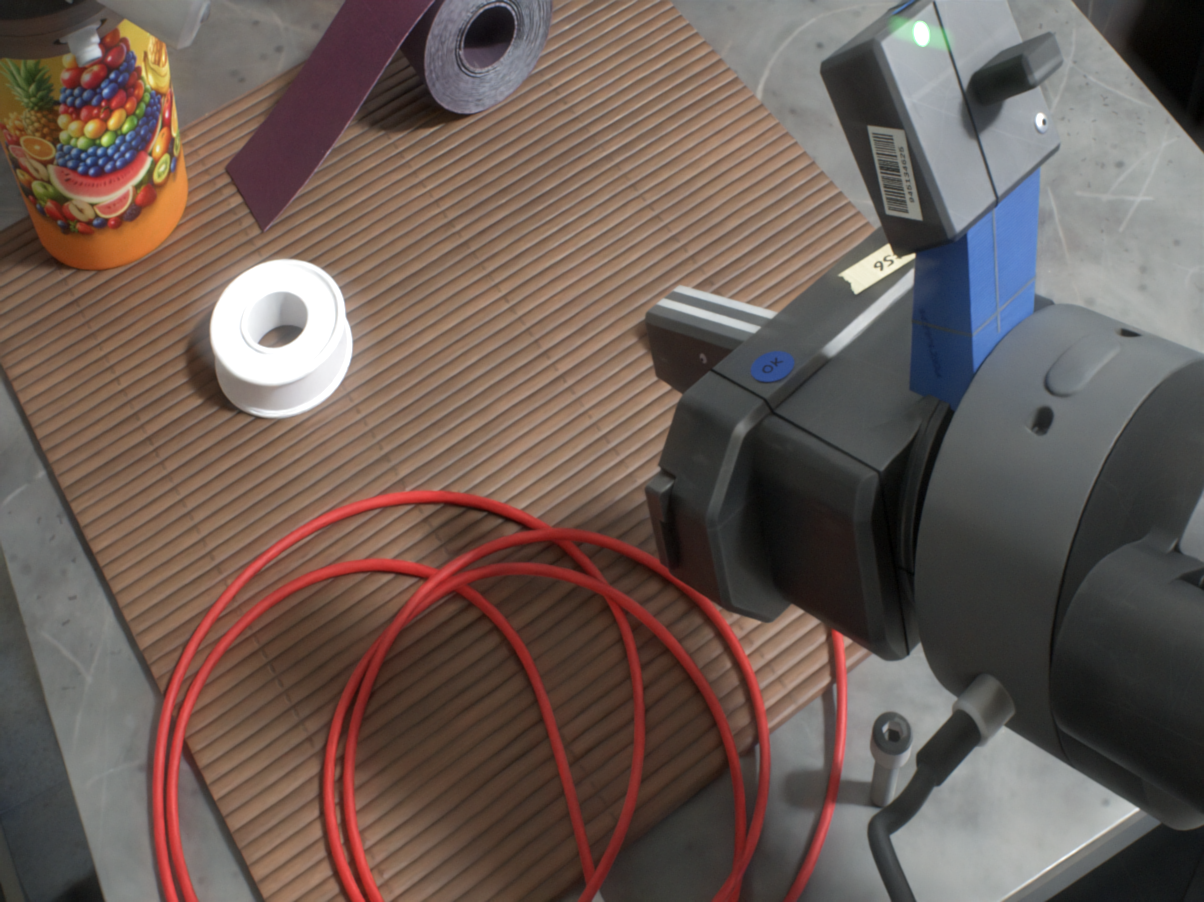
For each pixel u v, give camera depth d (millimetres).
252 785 561
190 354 658
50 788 1107
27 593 607
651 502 455
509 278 675
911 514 424
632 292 669
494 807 555
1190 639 332
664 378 530
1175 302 666
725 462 441
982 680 402
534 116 722
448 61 696
